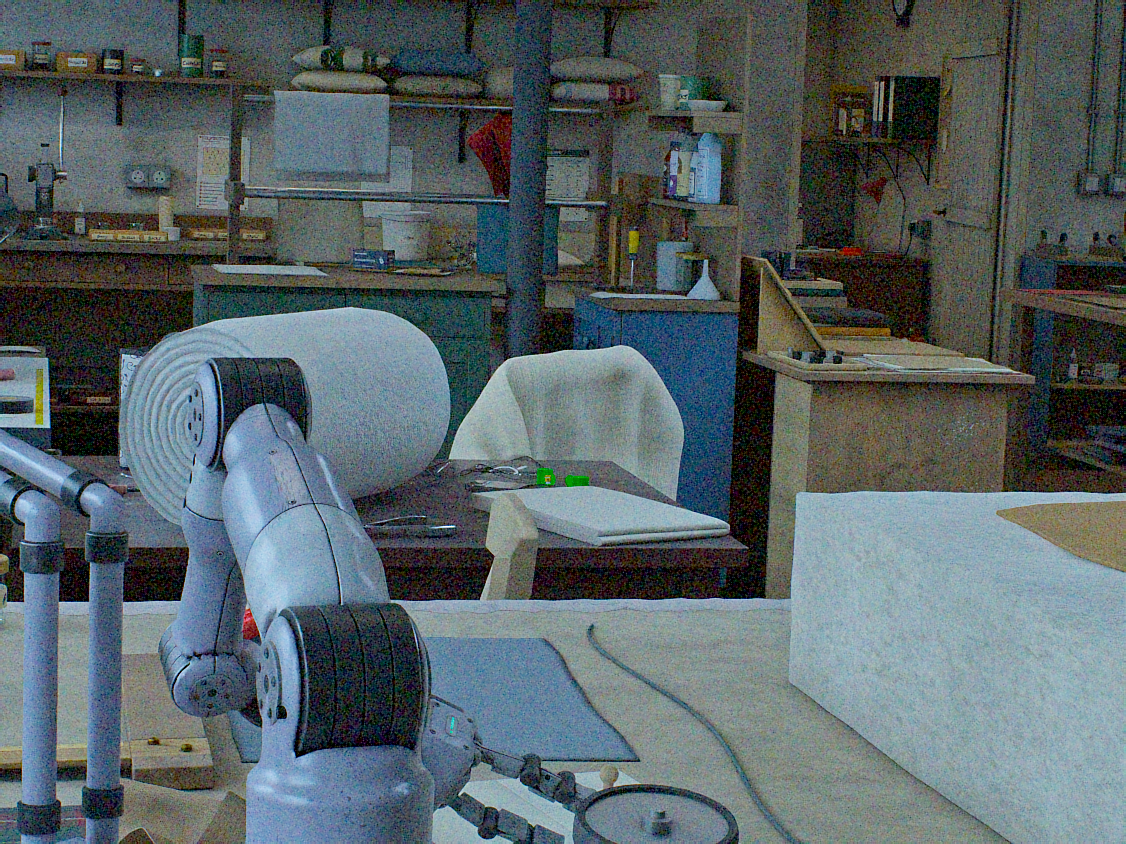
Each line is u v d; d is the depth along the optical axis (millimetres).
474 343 7422
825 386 6482
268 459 1312
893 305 12613
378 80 9822
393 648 1205
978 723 1847
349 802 1191
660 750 2016
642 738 2053
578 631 2473
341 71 9828
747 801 1873
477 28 10150
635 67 10042
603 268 8199
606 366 5192
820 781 1939
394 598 3825
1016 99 10769
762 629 2518
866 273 12561
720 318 6939
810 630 2208
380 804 1196
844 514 2130
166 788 1681
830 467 6513
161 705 2025
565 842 1748
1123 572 1903
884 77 12617
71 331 9963
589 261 10042
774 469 6801
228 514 1312
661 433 5358
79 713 2064
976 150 11297
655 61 10323
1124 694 1608
